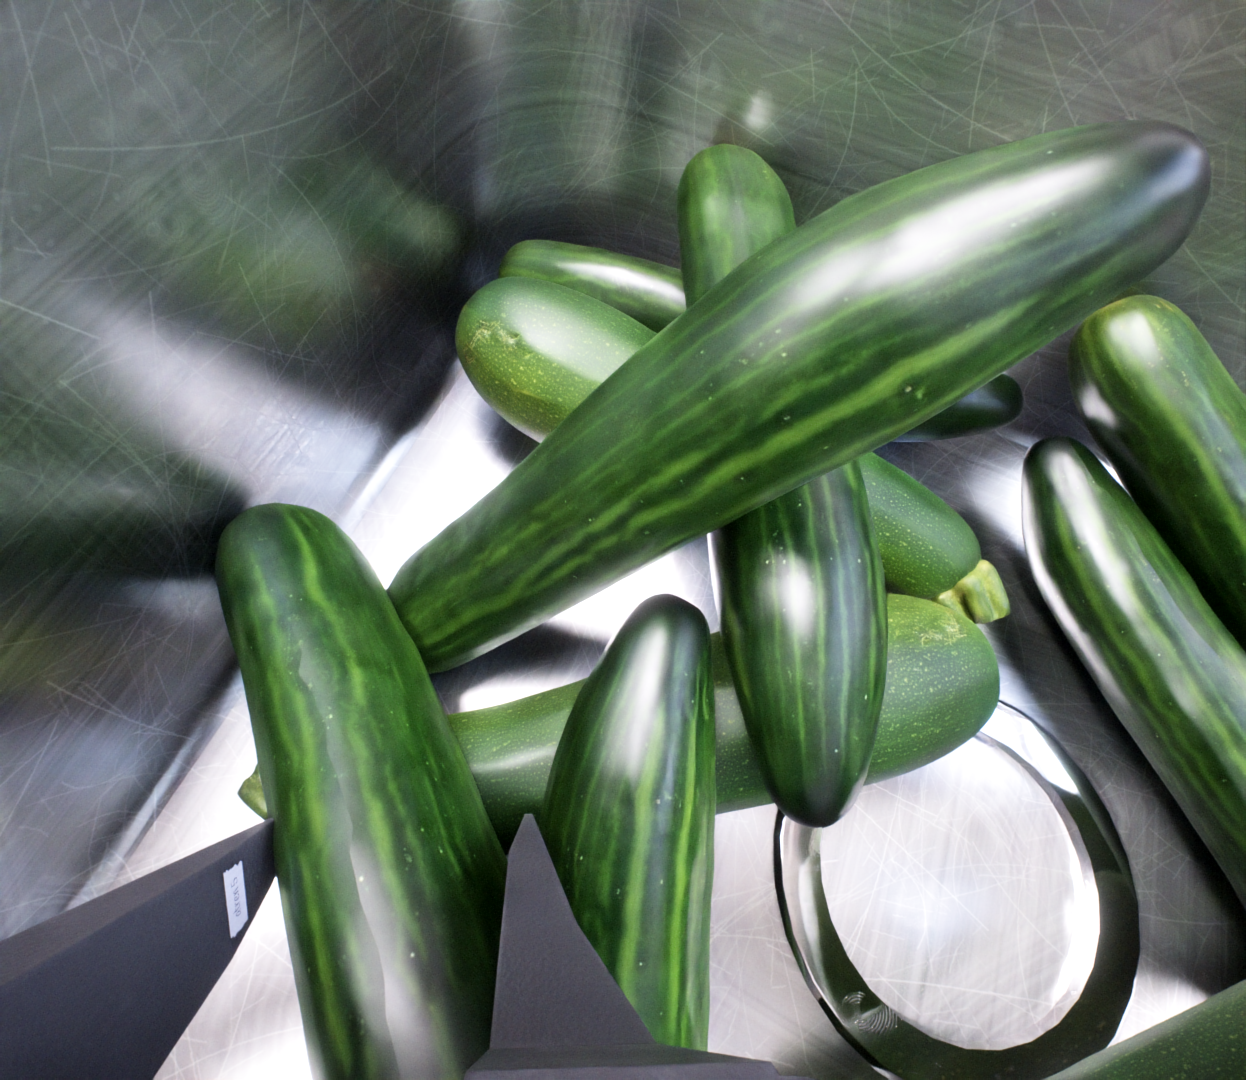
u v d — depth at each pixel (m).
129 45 0.103
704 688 0.126
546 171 0.219
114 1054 0.080
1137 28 0.143
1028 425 0.243
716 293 0.098
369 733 0.115
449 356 0.230
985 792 0.194
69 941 0.075
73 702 0.137
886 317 0.080
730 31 0.174
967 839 0.188
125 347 0.120
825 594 0.121
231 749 0.175
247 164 0.130
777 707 0.121
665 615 0.128
